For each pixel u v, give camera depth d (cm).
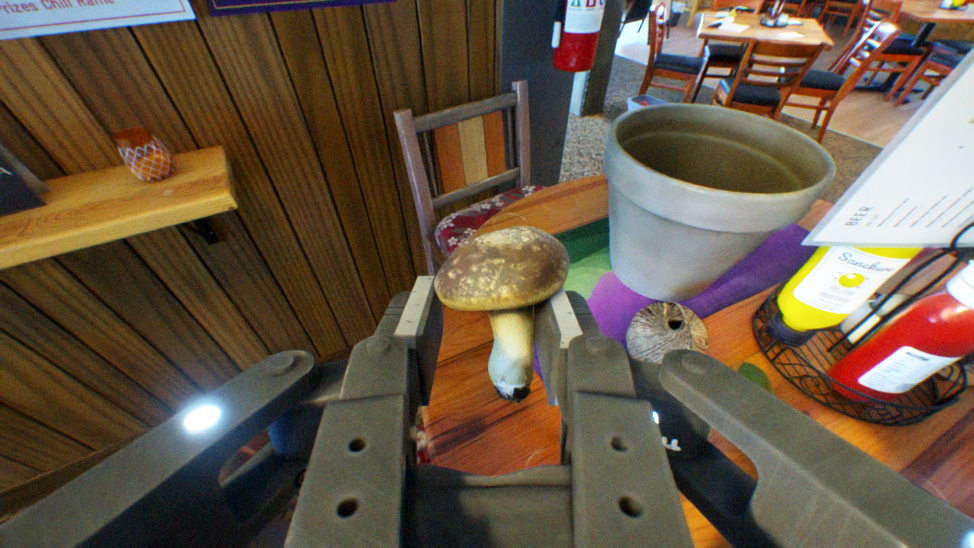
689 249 44.0
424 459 64.3
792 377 46.2
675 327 45.3
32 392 106.7
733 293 56.3
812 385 45.7
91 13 69.1
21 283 89.6
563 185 78.2
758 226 38.8
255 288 121.0
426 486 5.3
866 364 40.6
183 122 86.0
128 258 97.5
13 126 73.2
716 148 54.5
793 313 46.3
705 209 38.3
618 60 492.5
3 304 90.4
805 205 38.3
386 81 101.7
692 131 55.0
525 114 119.6
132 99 79.2
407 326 9.1
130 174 81.5
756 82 261.6
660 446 5.1
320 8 85.2
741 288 57.0
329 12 86.4
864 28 372.7
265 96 90.4
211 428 6.1
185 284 109.1
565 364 8.3
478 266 9.9
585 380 7.1
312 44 88.6
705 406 6.7
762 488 5.9
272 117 93.8
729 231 39.4
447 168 114.0
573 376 7.2
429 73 106.1
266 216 108.4
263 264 117.2
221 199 75.9
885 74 451.4
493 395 44.8
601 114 366.8
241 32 81.1
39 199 72.2
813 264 42.7
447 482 5.4
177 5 73.3
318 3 84.3
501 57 113.5
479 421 42.6
